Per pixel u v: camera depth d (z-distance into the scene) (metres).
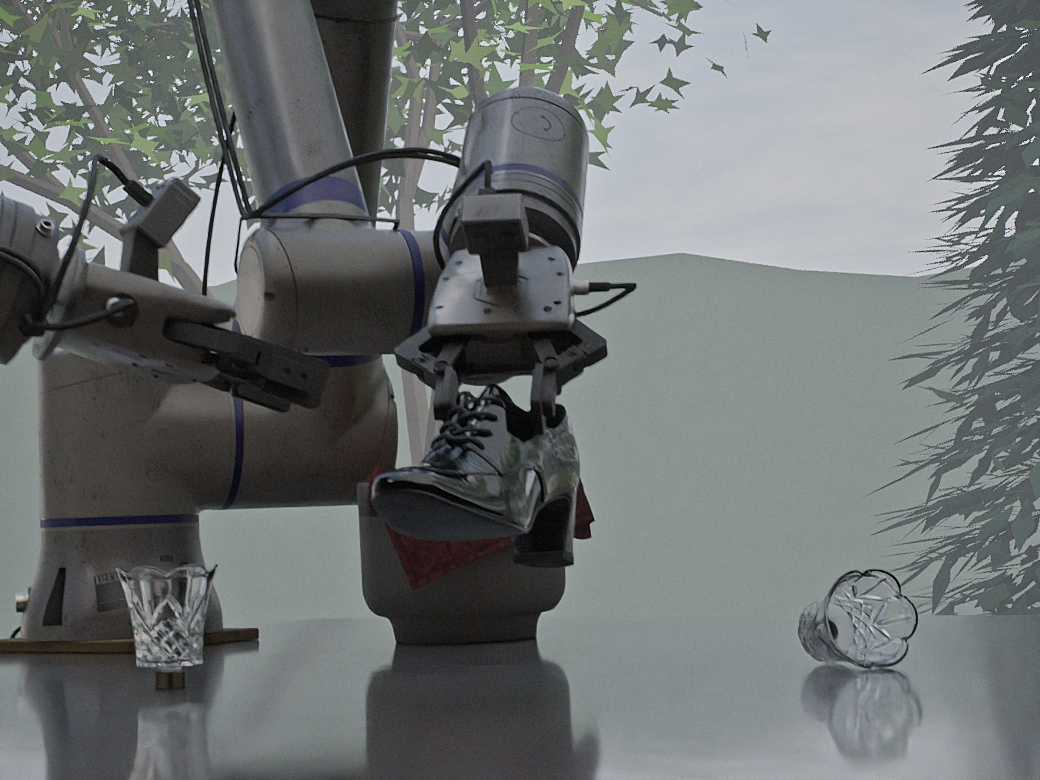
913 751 1.036
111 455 2.104
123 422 2.107
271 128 1.753
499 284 1.524
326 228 1.689
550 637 2.061
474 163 1.629
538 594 2.020
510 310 1.500
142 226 1.334
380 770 1.036
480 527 1.380
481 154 1.631
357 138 2.117
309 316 1.653
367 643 2.069
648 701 1.350
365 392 2.201
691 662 1.670
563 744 1.121
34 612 2.110
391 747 1.136
